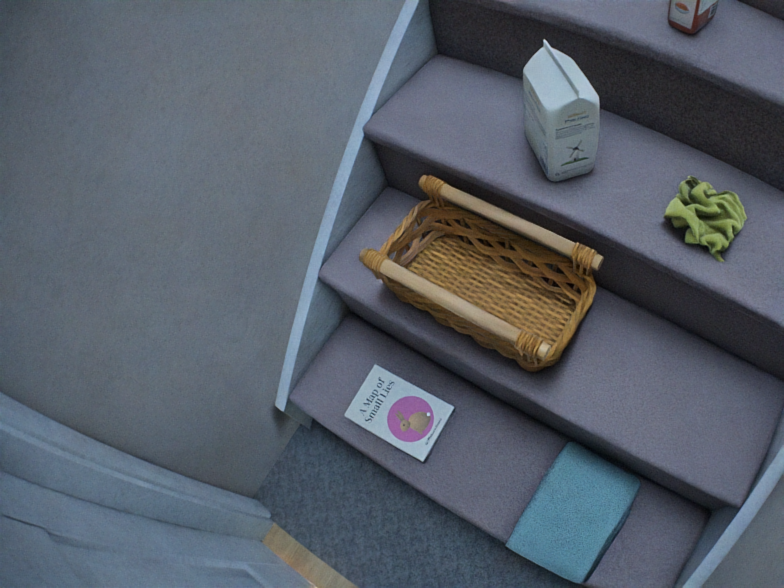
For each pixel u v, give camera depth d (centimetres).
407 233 97.3
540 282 99.3
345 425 109.7
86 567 44.1
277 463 125.0
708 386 90.8
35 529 39.7
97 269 58.5
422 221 107.5
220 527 97.0
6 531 33.5
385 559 114.8
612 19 77.2
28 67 35.3
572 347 95.0
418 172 101.6
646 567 95.2
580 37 82.7
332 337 118.5
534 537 94.1
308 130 87.3
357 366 115.3
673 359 93.2
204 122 65.9
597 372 92.9
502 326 80.8
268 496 121.3
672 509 99.8
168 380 80.6
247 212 83.3
